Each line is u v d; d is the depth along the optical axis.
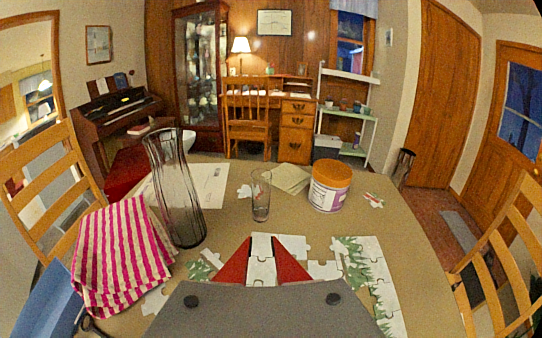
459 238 0.873
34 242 0.206
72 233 0.387
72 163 0.426
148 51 2.108
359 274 0.248
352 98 2.047
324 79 2.012
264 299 0.057
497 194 0.643
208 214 0.385
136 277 0.206
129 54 1.827
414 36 0.944
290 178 0.501
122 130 1.640
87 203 1.290
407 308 0.170
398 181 1.420
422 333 0.121
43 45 1.029
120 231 0.274
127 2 1.388
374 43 1.635
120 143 1.634
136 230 0.287
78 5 0.703
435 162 1.441
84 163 0.488
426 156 1.444
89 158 1.326
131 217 0.314
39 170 0.649
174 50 1.745
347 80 2.007
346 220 0.368
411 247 0.275
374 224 0.349
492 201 0.710
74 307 0.117
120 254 0.231
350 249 0.297
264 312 0.050
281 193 0.457
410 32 0.941
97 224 0.271
